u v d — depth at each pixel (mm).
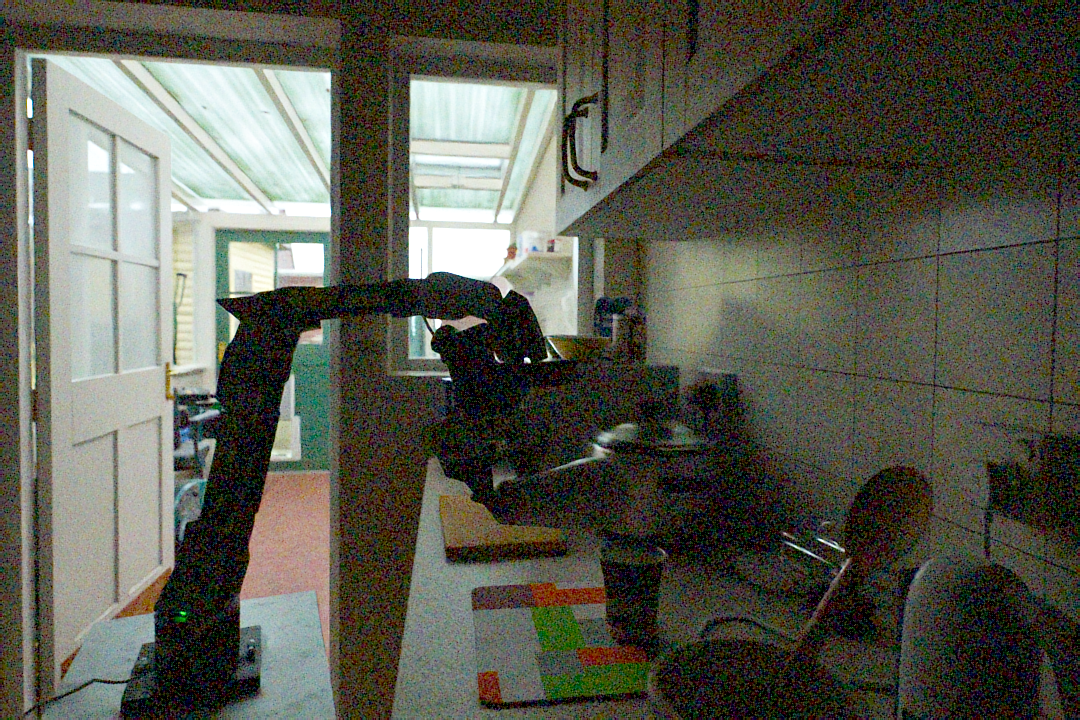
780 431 1111
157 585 2695
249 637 871
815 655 399
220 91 3303
